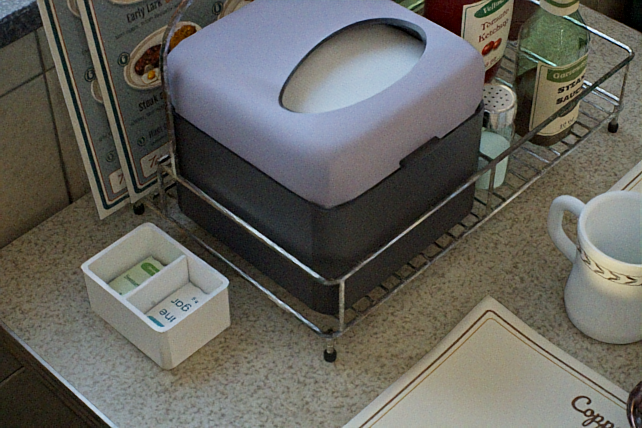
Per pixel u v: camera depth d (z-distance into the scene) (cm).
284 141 77.3
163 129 94.4
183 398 86.0
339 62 86.0
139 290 87.9
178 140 87.8
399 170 81.4
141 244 93.3
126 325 88.4
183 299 90.5
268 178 80.9
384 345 89.6
